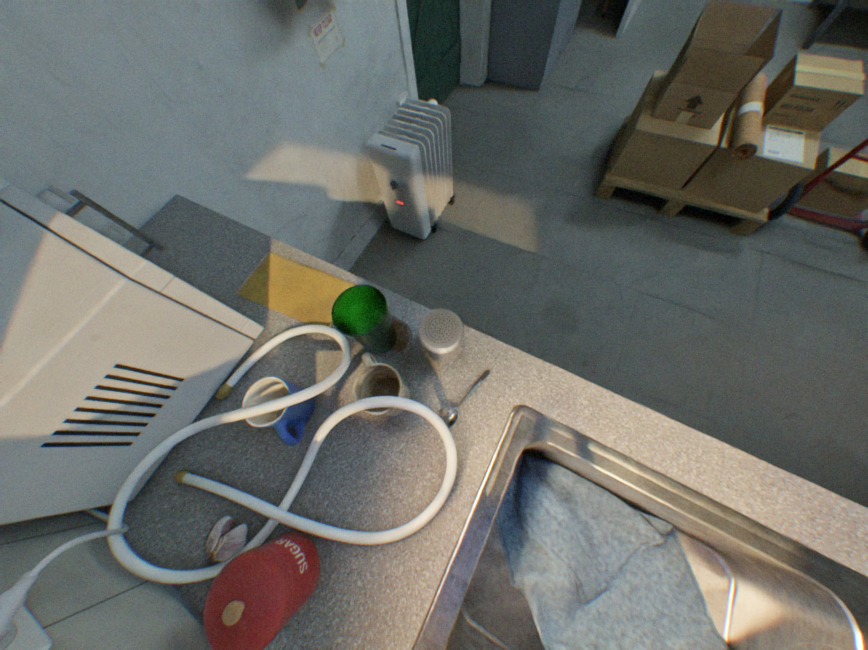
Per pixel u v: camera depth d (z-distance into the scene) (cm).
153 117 73.3
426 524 46.8
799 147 132.1
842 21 224.5
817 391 128.6
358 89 126.7
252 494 50.7
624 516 56.5
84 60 60.6
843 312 140.6
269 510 46.8
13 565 38.6
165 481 52.8
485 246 173.3
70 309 36.1
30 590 37.1
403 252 176.8
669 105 140.5
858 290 144.1
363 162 148.4
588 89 219.8
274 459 52.6
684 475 46.3
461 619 53.2
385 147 123.5
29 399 33.8
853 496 113.5
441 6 178.2
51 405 35.8
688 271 155.8
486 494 47.4
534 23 192.1
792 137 134.7
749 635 48.0
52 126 60.4
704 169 146.9
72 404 37.6
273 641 42.9
